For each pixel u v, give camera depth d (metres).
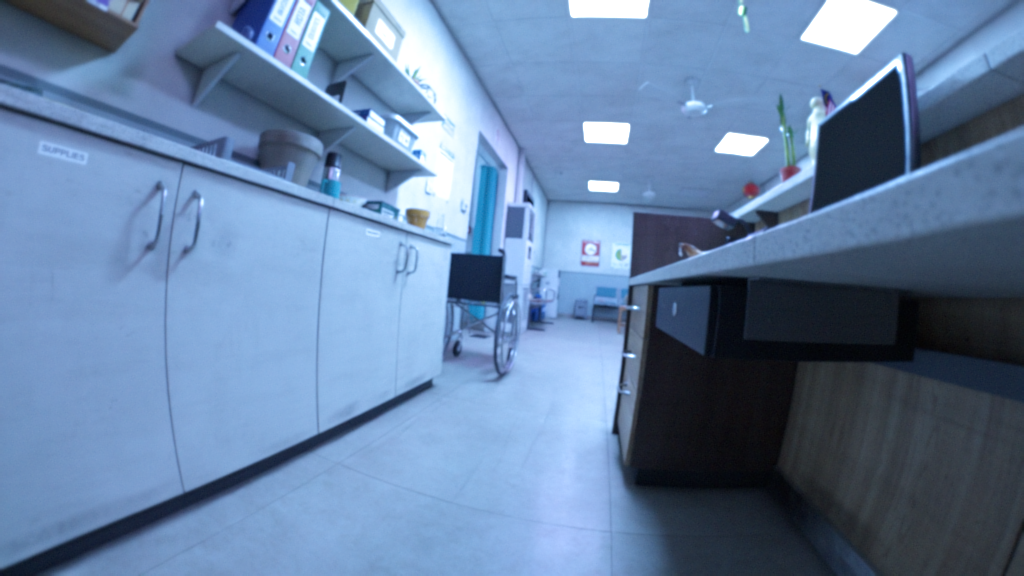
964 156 0.066
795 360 0.407
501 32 2.459
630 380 1.258
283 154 0.973
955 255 0.107
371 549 0.629
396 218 1.663
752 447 0.962
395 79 1.568
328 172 1.311
